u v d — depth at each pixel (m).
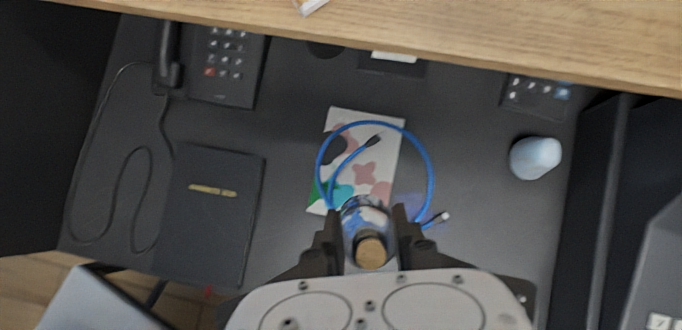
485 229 0.578
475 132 0.597
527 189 0.578
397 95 0.618
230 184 0.608
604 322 0.437
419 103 0.613
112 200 0.647
